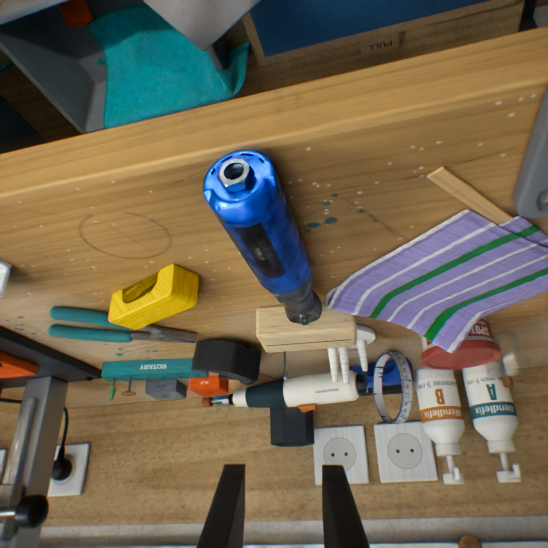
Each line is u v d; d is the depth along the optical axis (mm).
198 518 735
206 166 278
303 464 732
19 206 309
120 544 771
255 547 695
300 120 259
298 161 276
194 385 703
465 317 478
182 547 722
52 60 927
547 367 705
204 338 552
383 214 329
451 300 456
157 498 767
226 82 886
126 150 286
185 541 747
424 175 291
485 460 670
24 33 861
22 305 453
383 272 399
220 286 426
